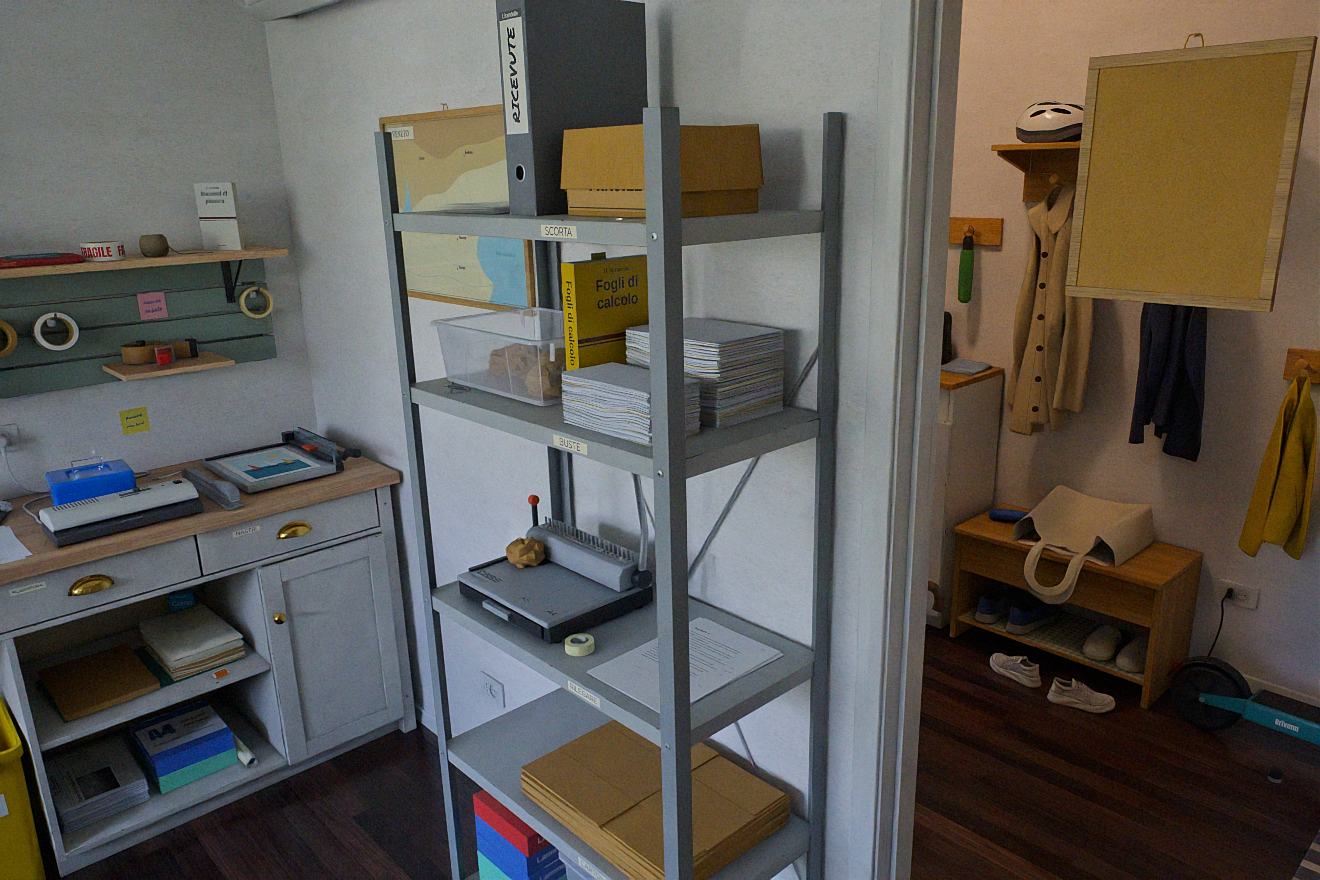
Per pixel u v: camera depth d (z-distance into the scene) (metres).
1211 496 3.229
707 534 1.953
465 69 2.231
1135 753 2.946
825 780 1.852
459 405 1.792
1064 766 2.892
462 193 2.339
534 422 1.629
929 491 1.662
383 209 1.839
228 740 2.826
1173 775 2.837
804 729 1.865
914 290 1.509
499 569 2.048
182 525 2.502
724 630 1.859
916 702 1.779
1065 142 3.071
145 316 2.872
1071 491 3.534
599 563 1.953
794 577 1.798
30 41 2.577
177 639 2.784
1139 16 3.080
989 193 3.578
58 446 2.807
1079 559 3.218
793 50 1.548
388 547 2.966
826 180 1.499
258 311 3.098
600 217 1.500
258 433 3.203
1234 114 1.220
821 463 1.634
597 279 1.653
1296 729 2.804
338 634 2.893
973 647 3.609
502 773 2.066
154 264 2.672
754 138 1.490
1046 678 3.383
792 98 1.570
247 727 3.040
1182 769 2.864
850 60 1.475
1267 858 2.495
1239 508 3.172
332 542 2.834
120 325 2.857
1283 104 1.180
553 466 2.252
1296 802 2.707
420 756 3.018
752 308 1.732
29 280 2.656
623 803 1.859
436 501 2.800
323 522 2.802
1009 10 3.380
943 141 1.462
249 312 3.047
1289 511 2.896
